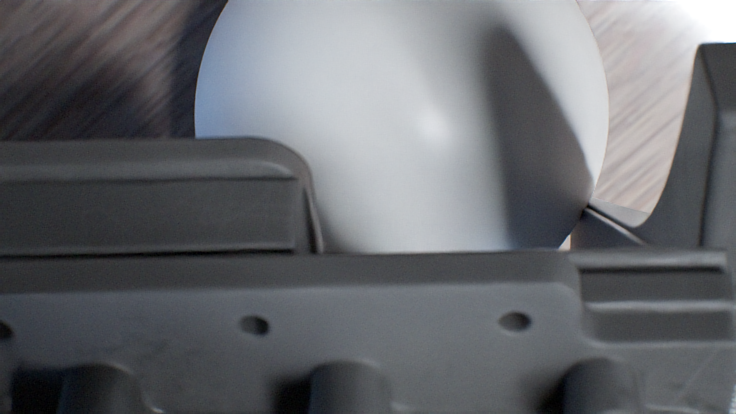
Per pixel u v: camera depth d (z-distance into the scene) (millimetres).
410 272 119
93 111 260
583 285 126
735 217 137
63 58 258
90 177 130
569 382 124
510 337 122
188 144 130
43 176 130
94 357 126
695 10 260
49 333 124
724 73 133
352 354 124
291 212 126
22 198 129
